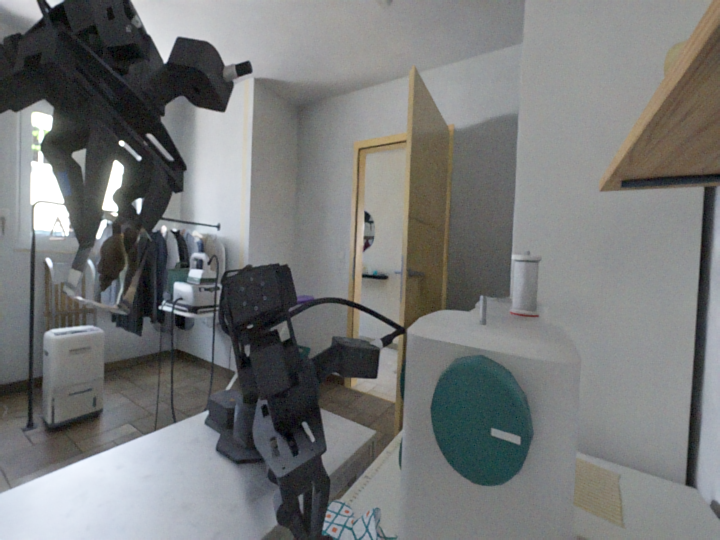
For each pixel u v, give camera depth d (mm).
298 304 2686
